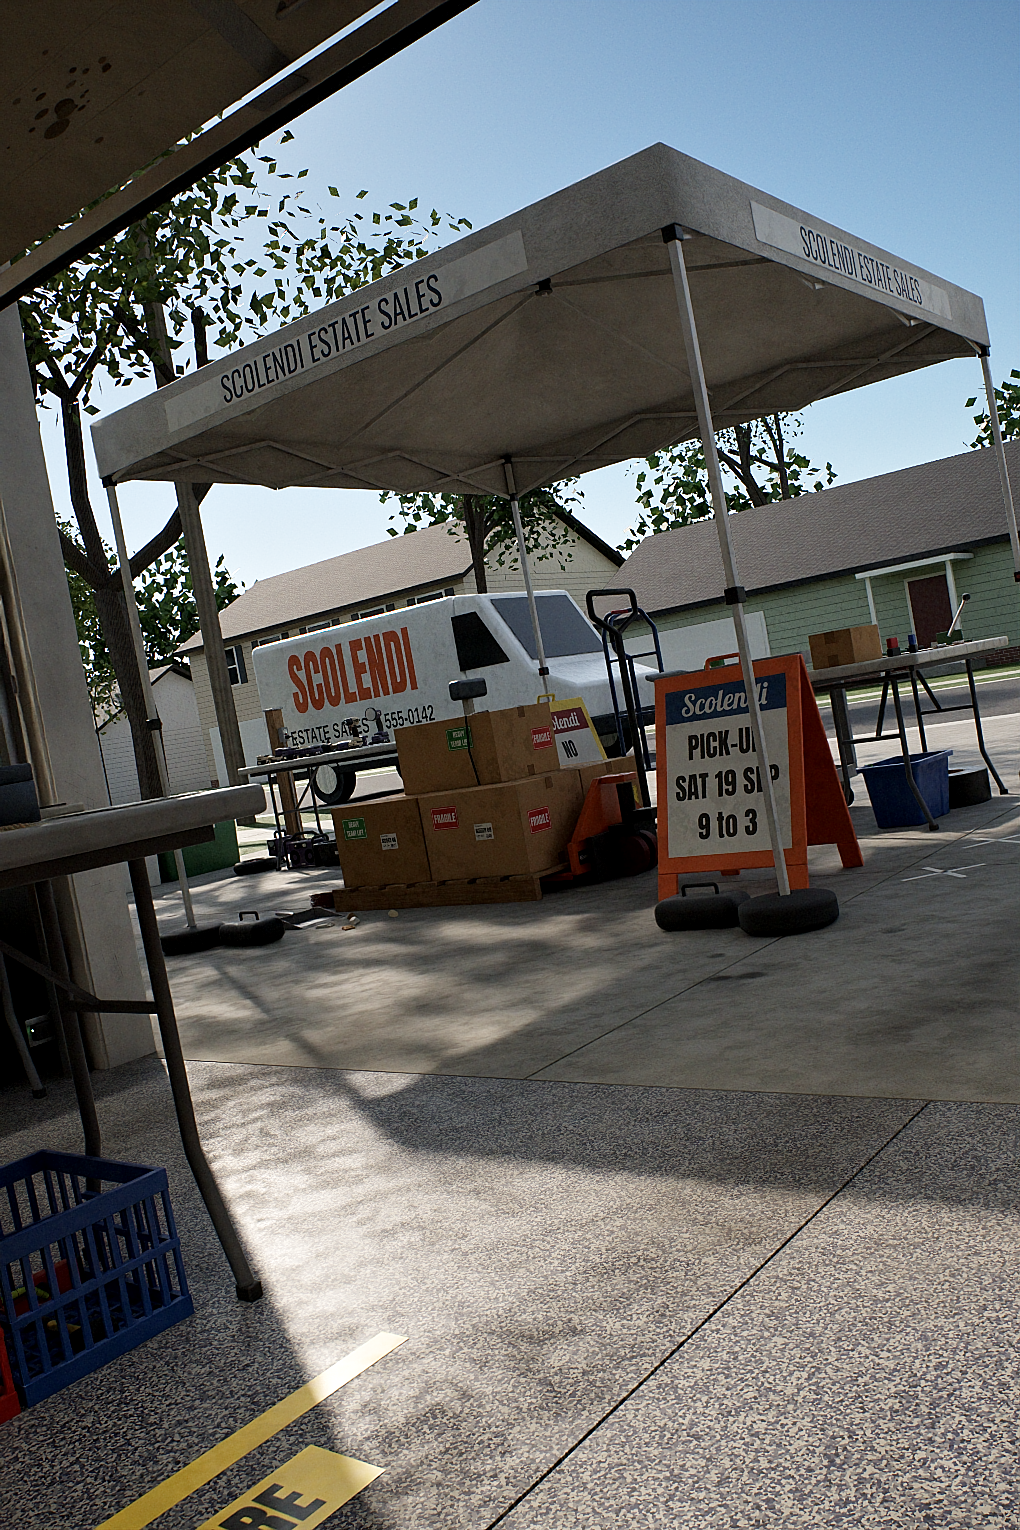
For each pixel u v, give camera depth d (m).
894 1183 1.843
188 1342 1.726
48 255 3.066
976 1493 1.132
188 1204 2.288
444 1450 1.358
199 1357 1.675
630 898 4.888
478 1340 1.593
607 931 4.279
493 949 4.319
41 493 3.537
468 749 5.697
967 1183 1.797
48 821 1.741
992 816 5.340
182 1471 1.400
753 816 4.455
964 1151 1.912
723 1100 2.349
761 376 6.753
